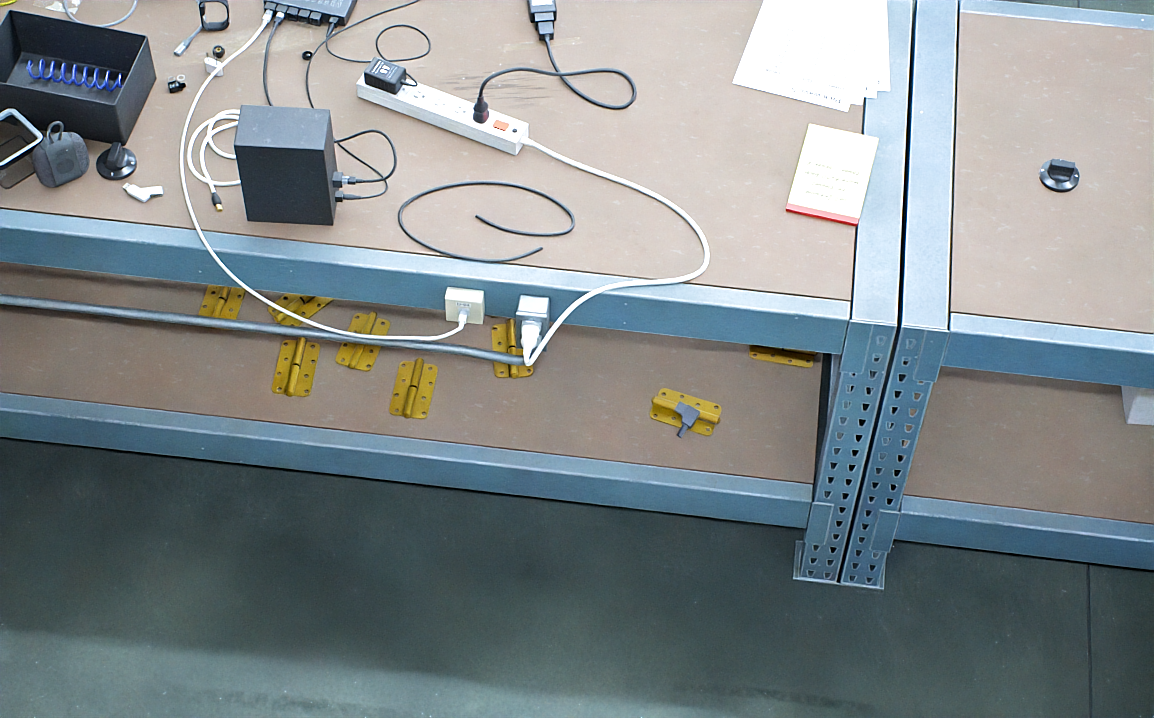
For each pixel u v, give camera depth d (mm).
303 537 4322
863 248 3642
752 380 4196
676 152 3758
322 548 4308
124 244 3638
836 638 4209
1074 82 3866
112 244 3642
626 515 4362
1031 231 3668
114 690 4123
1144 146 3781
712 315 3593
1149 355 3532
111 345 4221
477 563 4293
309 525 4338
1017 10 3969
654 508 4133
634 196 3699
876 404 3748
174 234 3637
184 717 4092
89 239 3639
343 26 3920
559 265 3610
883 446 3854
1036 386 4198
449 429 4119
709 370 4208
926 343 3576
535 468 4072
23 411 4131
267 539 4318
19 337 4229
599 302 3603
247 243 3628
